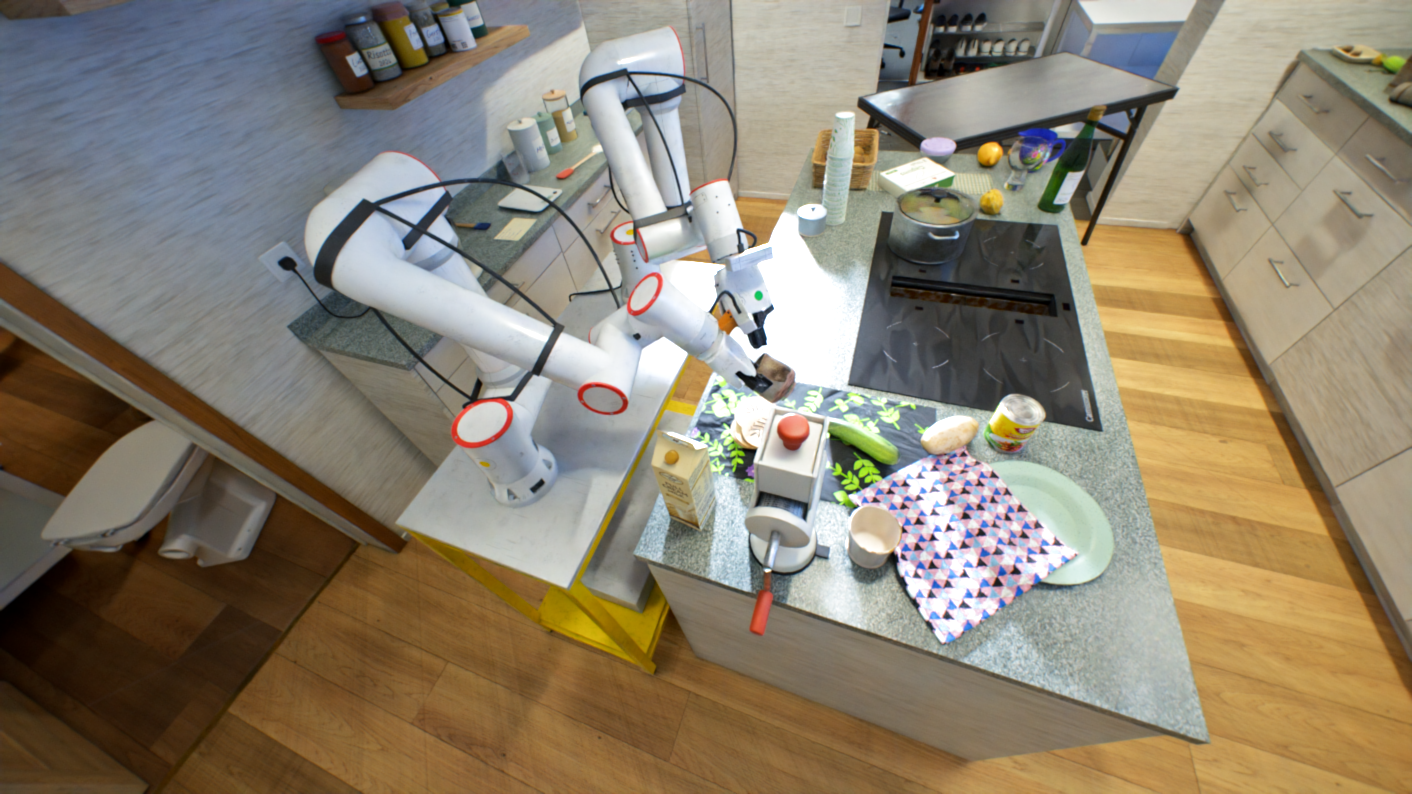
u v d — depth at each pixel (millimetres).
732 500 970
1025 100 2182
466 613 1775
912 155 1851
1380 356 1588
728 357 814
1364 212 1735
